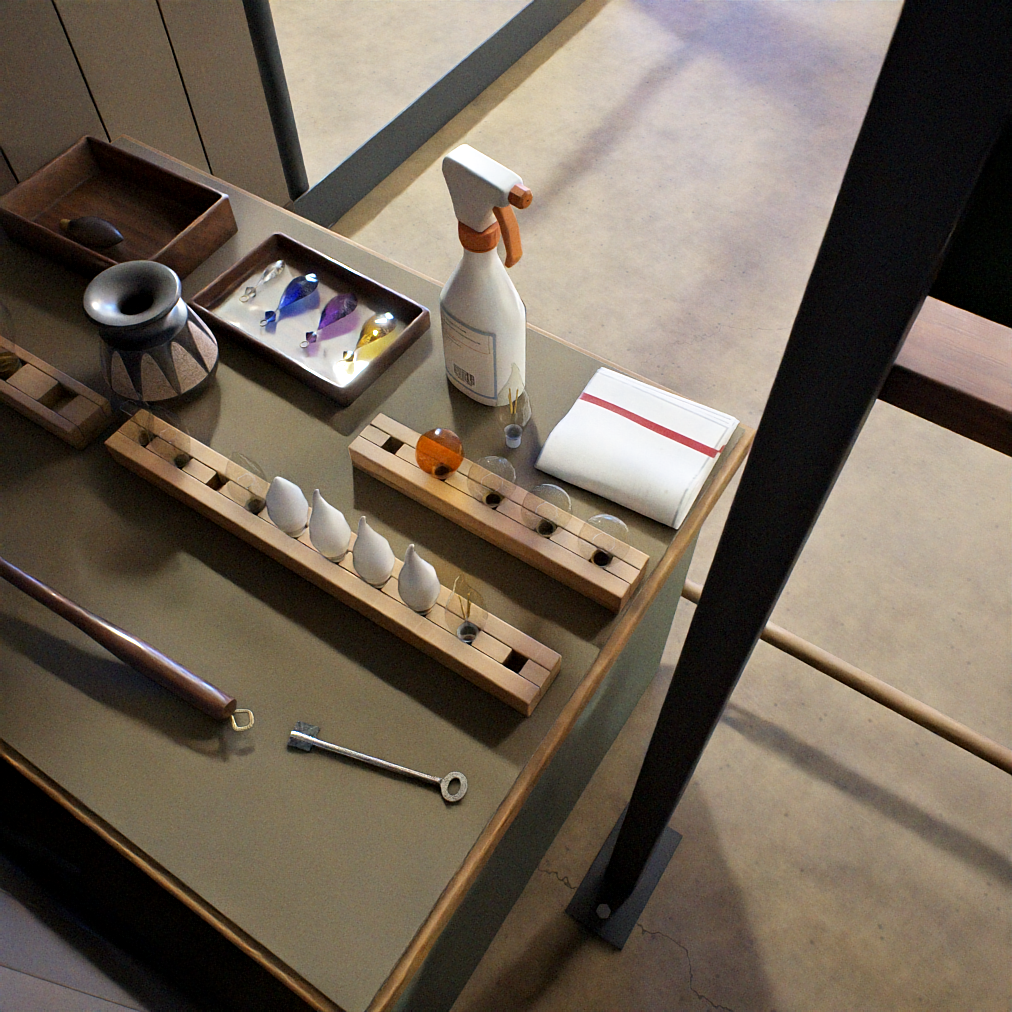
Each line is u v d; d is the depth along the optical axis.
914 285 0.332
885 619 1.385
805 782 1.254
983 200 0.339
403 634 0.790
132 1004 0.681
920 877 1.186
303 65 2.182
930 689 1.325
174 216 1.097
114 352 0.880
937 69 0.277
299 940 0.674
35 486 0.895
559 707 0.769
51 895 0.925
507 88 2.126
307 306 1.014
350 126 2.053
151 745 0.754
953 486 1.515
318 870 0.700
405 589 0.740
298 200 1.751
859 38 2.225
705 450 0.905
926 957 1.136
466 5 2.319
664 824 0.906
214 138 1.503
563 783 1.036
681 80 2.137
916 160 0.300
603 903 1.167
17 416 0.942
